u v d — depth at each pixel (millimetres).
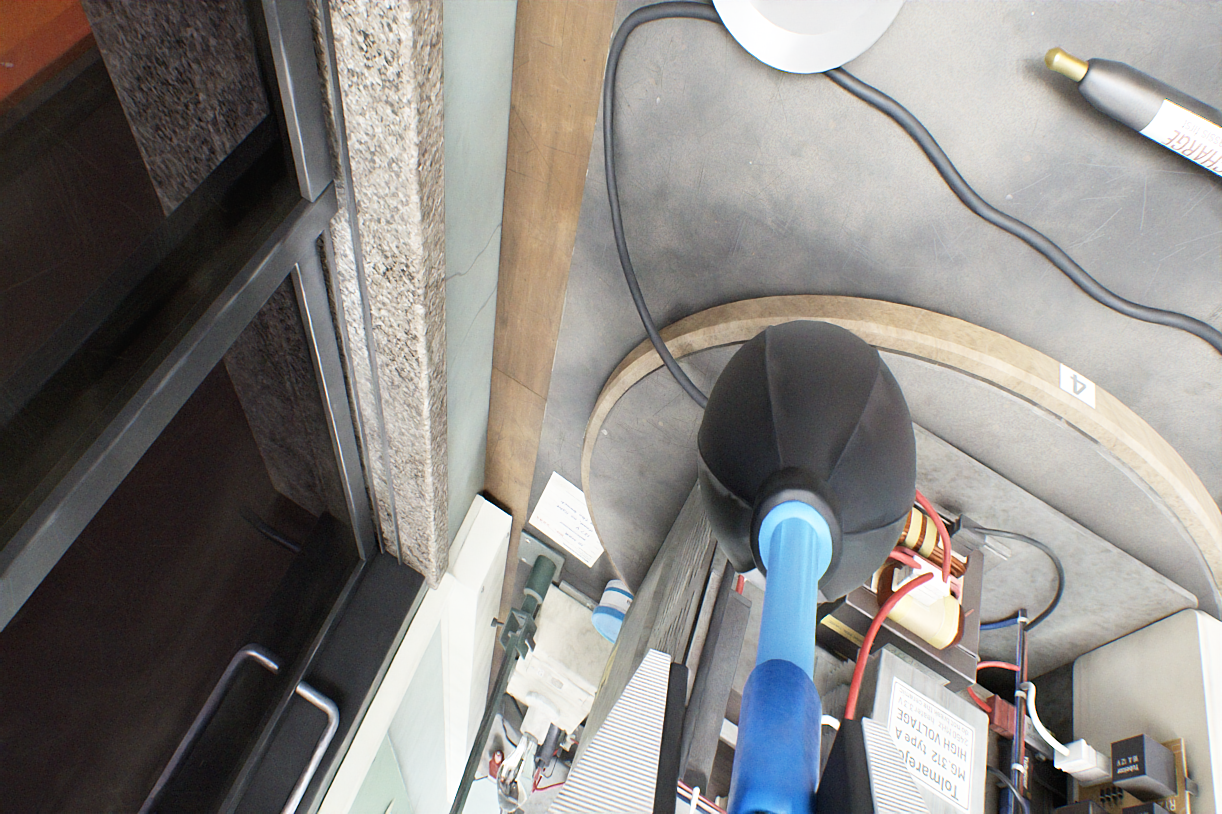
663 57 415
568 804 53
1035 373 397
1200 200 340
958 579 447
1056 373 400
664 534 681
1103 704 459
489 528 875
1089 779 434
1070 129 345
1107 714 453
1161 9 301
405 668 770
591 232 532
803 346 151
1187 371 398
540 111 485
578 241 544
